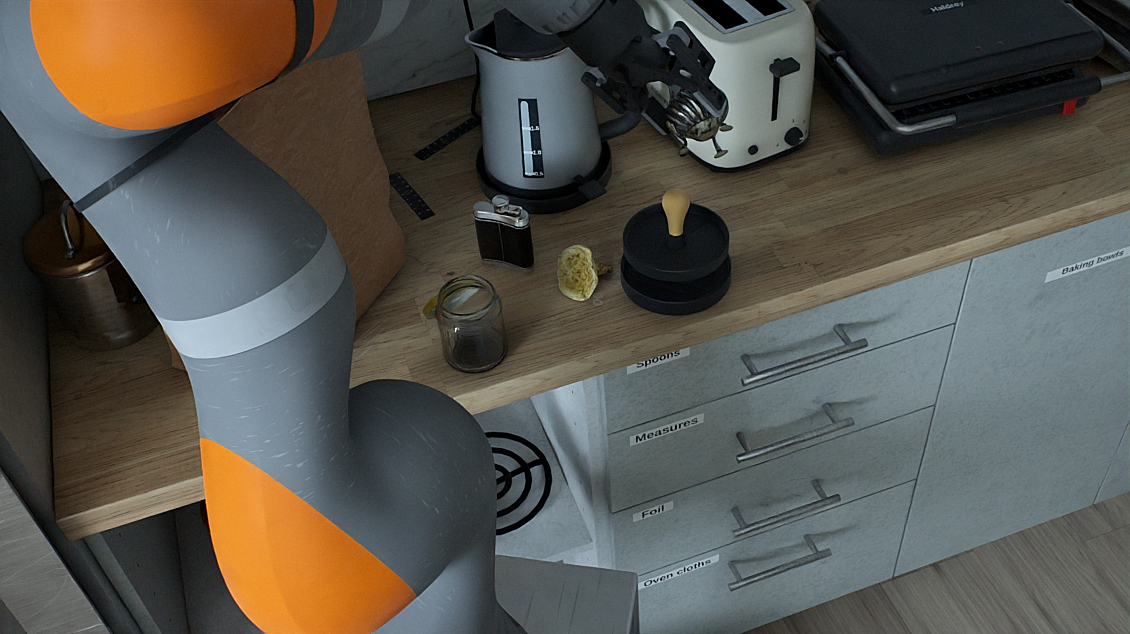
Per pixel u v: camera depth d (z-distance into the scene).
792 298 1.336
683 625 1.813
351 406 0.915
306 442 0.819
